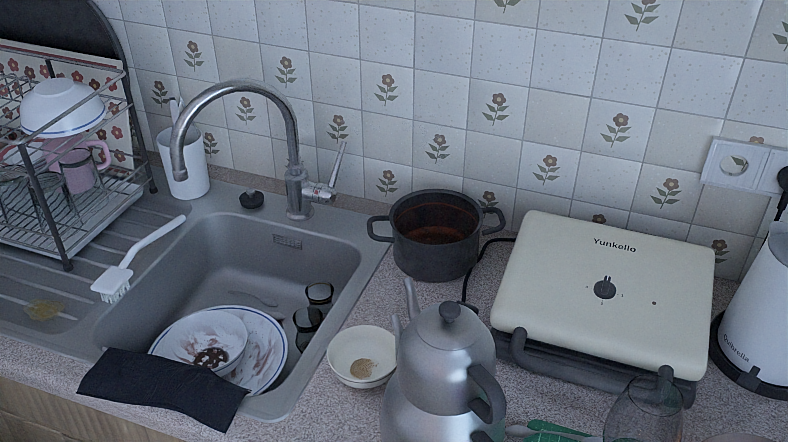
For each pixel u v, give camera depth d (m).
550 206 1.285
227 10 1.290
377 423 1.005
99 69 1.386
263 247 1.410
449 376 0.818
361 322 1.161
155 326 1.305
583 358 1.028
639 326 0.996
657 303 1.025
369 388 1.054
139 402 1.032
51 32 1.445
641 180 1.191
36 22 1.447
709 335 1.000
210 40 1.343
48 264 1.281
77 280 1.247
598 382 0.955
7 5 1.455
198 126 1.482
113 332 1.200
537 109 1.184
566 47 1.105
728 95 1.060
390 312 1.179
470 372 0.810
